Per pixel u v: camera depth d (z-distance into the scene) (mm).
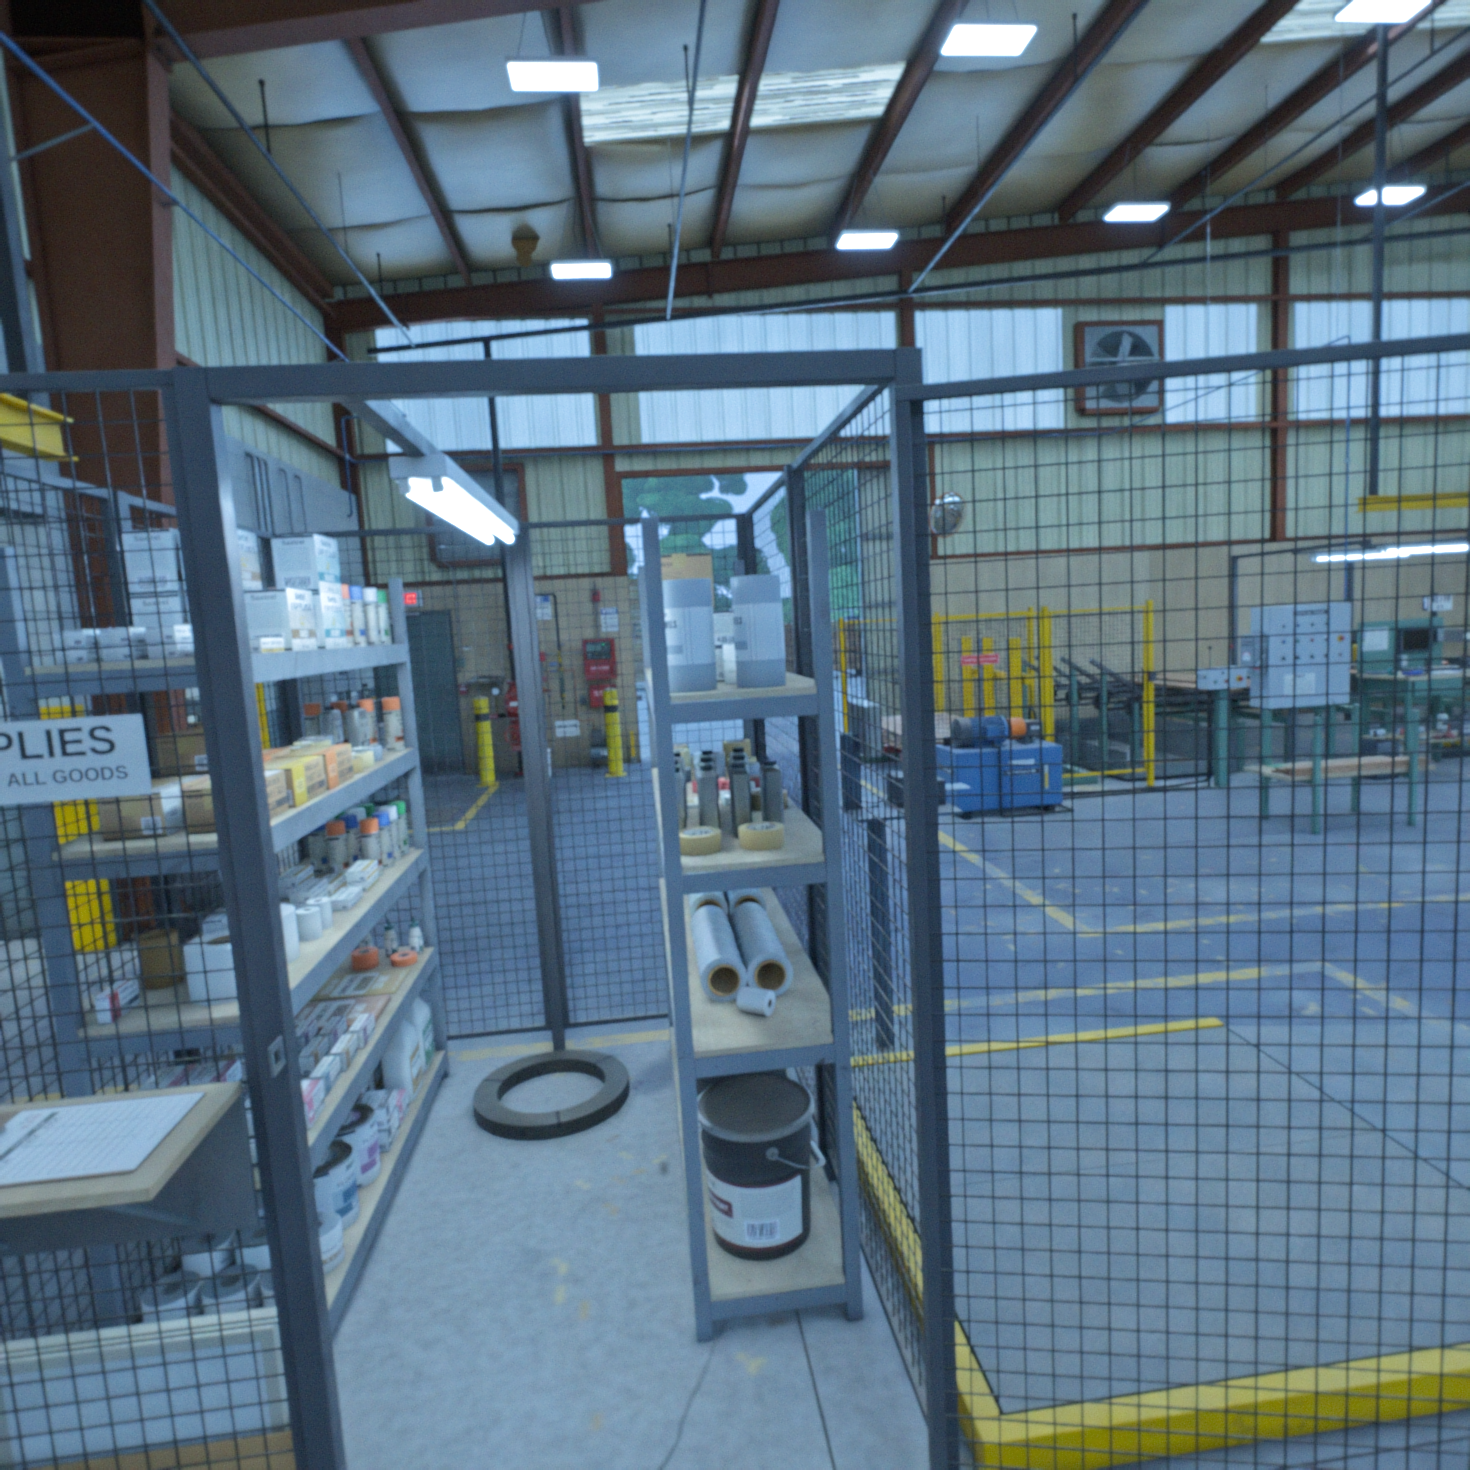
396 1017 3048
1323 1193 2557
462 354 11548
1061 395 12462
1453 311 12964
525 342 11647
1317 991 4051
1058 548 12724
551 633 11881
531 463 11792
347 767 2791
